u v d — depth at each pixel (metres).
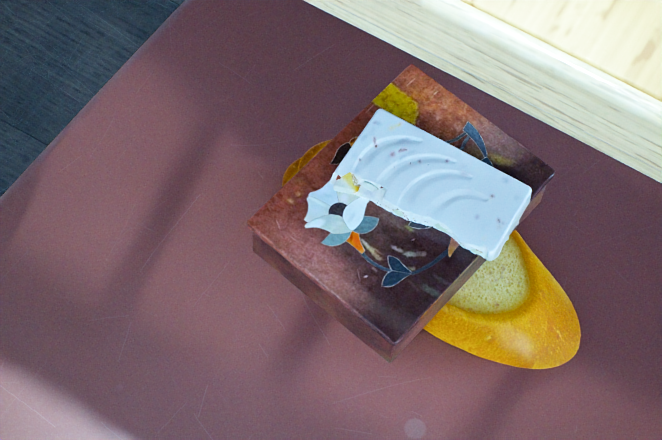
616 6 0.414
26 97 1.255
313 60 0.742
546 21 0.410
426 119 0.642
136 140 0.713
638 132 0.407
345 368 0.661
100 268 0.679
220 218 0.695
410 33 0.429
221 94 0.729
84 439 0.638
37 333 0.661
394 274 0.607
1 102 1.251
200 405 0.649
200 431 0.643
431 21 0.419
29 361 0.654
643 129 0.405
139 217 0.693
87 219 0.691
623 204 0.711
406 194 0.615
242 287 0.678
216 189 0.702
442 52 0.428
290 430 0.646
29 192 0.696
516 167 0.633
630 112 0.402
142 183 0.702
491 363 0.666
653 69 0.404
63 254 0.681
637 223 0.706
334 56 0.743
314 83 0.735
